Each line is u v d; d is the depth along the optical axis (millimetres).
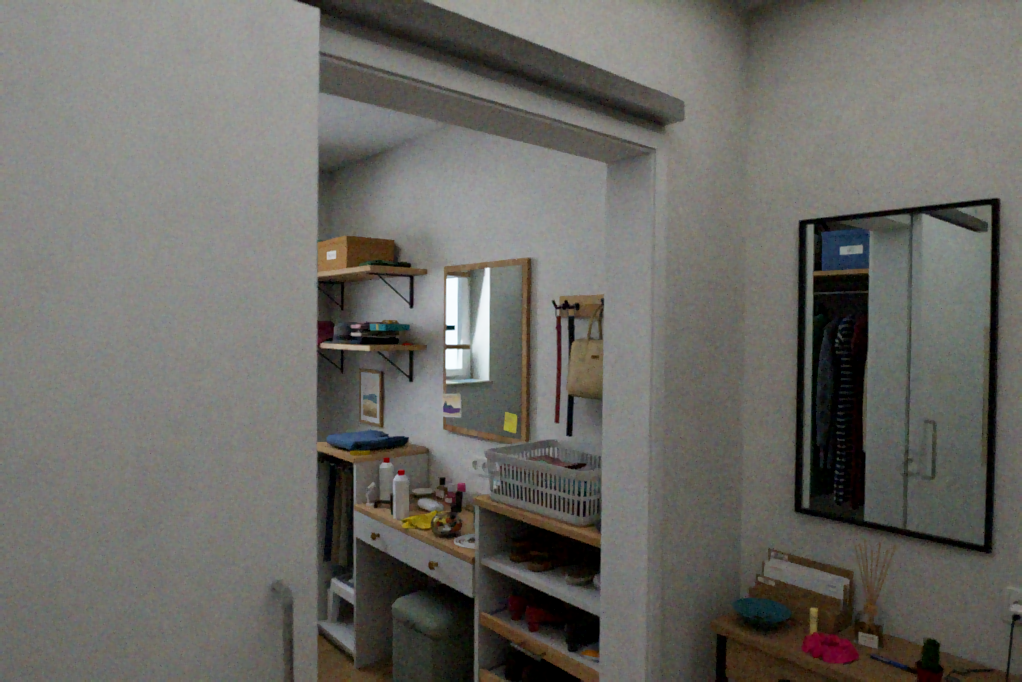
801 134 1813
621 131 1558
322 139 3329
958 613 1528
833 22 1742
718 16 1833
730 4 1872
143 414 871
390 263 3160
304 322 1014
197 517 917
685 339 1754
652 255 1656
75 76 812
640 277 1677
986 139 1483
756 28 1911
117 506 852
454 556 2388
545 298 2595
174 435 896
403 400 3401
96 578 837
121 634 856
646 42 1628
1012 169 1446
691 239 1764
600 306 2303
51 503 805
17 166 776
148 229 871
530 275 2660
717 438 1863
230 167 938
